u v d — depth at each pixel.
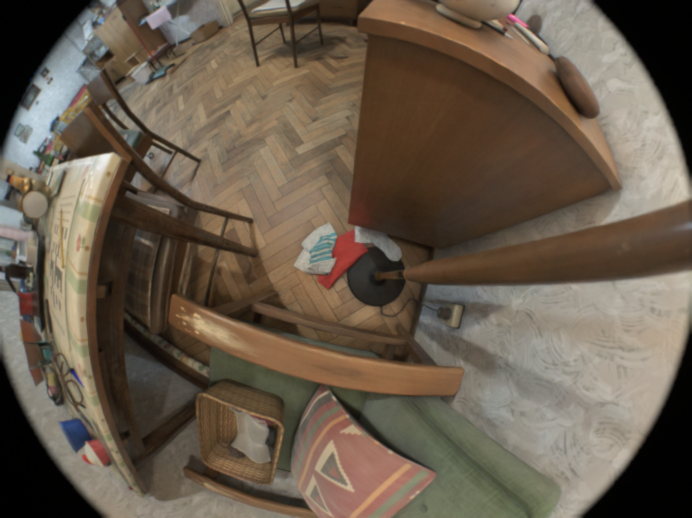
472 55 0.086
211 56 1.106
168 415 0.441
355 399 0.427
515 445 0.144
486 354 0.340
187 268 0.853
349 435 0.261
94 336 0.127
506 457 0.105
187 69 1.094
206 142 0.945
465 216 0.401
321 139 0.936
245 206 0.891
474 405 0.299
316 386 0.420
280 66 1.031
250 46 1.099
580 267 0.060
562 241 0.076
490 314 0.375
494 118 0.144
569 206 0.195
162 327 0.396
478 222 0.404
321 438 0.276
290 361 0.286
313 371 0.286
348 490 0.174
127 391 0.197
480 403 0.286
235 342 0.284
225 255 0.862
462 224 0.448
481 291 0.435
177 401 0.550
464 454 0.139
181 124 0.977
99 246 0.143
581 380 0.100
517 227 0.342
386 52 0.119
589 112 0.062
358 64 1.029
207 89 1.020
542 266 0.092
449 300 0.587
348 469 0.203
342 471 0.204
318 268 0.814
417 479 0.152
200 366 0.752
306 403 0.412
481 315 0.407
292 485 0.370
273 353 0.286
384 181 0.372
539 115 0.105
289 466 0.378
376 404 0.381
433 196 0.368
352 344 0.818
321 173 0.911
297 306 0.837
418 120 0.196
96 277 0.141
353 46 1.069
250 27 0.684
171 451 0.288
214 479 0.251
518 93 0.099
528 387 0.193
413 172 0.311
